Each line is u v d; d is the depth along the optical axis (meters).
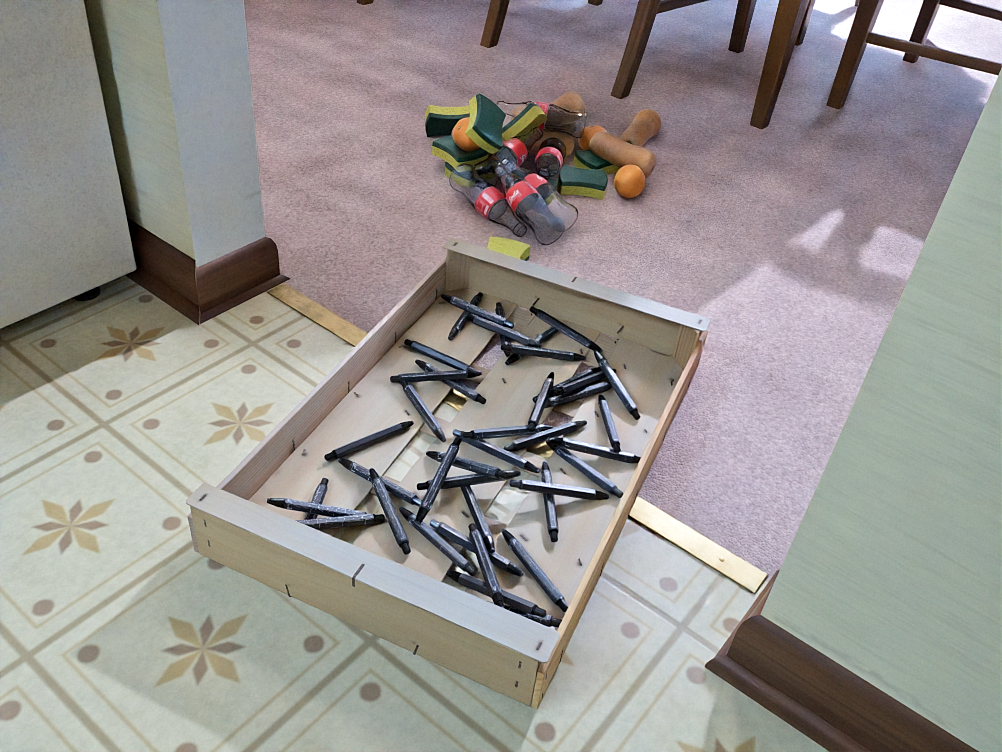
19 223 1.128
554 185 1.635
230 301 1.315
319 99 1.902
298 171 1.650
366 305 1.347
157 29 1.055
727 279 1.490
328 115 1.845
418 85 2.004
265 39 2.139
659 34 2.409
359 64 2.069
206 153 1.181
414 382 1.206
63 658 0.862
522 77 2.093
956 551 0.699
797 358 1.337
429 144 1.782
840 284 1.508
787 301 1.454
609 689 0.887
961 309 0.612
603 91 2.069
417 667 0.887
